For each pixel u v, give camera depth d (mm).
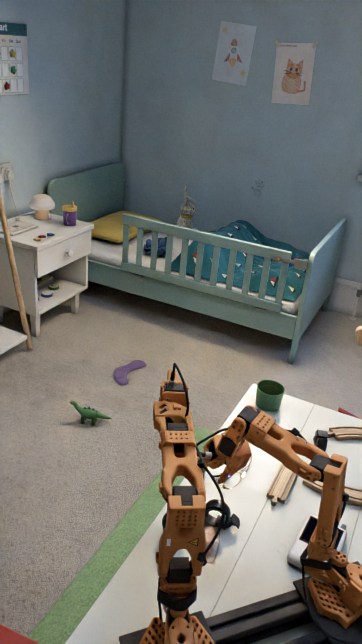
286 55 2876
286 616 875
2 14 2386
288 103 2961
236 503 1137
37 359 2511
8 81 2511
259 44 2916
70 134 3022
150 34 3160
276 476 1202
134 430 2113
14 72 2518
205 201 3400
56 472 1878
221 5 2928
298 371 2604
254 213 3285
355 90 2793
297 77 2892
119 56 3236
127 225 2759
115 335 2773
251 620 863
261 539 1059
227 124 3156
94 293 3203
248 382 2482
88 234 2752
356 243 3081
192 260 2788
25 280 2522
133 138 3459
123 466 1930
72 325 2831
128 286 2926
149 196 3565
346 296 3200
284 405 1466
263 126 3068
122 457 1971
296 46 2838
